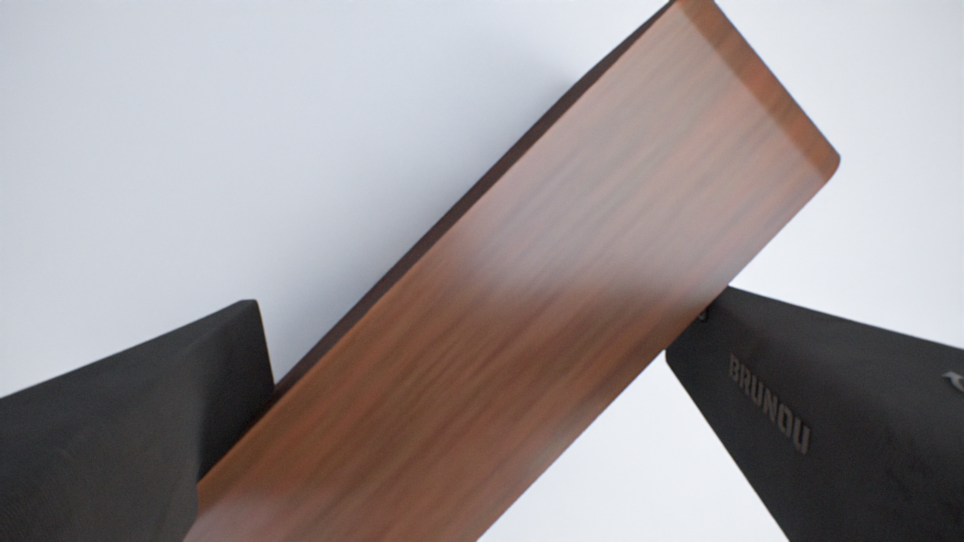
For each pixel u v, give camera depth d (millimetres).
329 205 150
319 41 146
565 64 154
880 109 168
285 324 152
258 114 146
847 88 166
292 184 149
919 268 175
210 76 143
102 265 145
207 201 146
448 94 151
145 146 143
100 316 146
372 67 148
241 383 102
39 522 55
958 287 177
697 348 100
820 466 65
